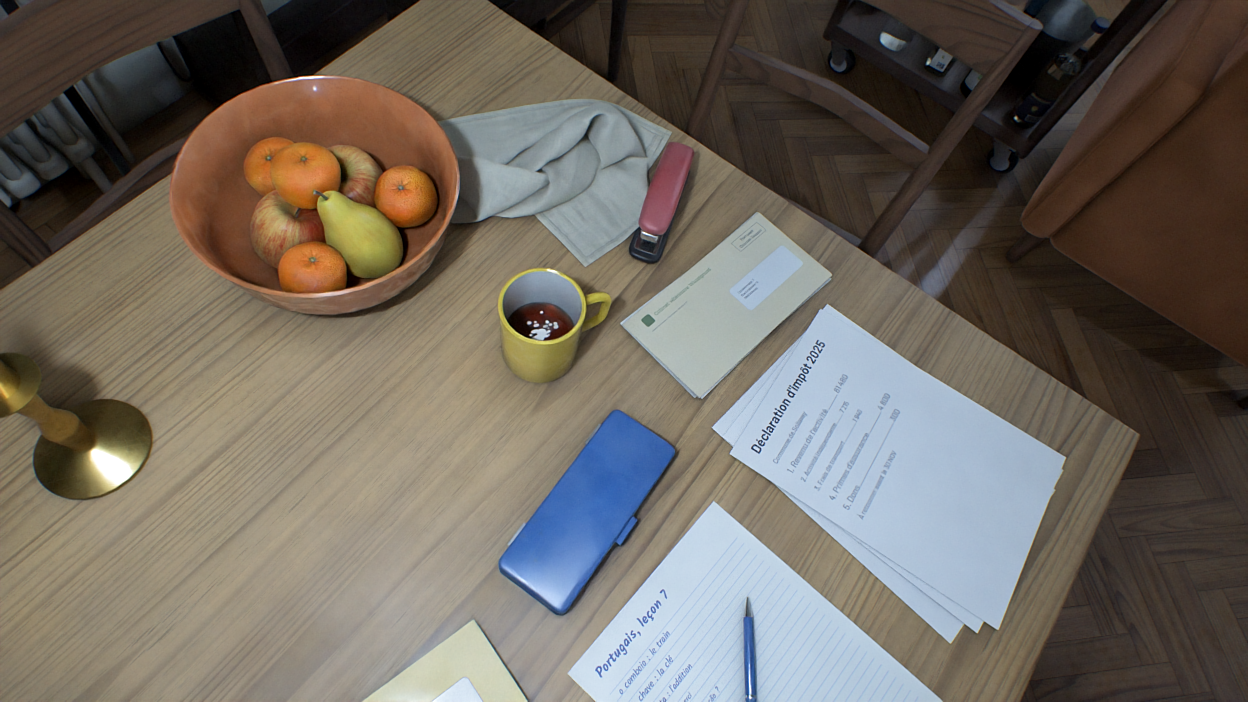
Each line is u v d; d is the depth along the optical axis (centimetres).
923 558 74.8
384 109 79.9
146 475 69.9
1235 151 136.2
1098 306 185.7
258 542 68.5
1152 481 167.0
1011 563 75.7
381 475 72.3
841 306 86.7
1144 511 163.7
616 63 193.2
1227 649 152.9
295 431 73.2
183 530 68.2
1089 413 84.4
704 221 89.5
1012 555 76.0
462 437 74.9
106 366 73.8
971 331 87.3
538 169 88.6
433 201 78.2
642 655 68.1
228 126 76.0
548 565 68.2
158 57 169.7
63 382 72.6
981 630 72.7
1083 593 154.3
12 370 57.2
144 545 67.3
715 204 90.8
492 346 79.4
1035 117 186.4
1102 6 234.9
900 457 79.1
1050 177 167.5
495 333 80.1
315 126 81.5
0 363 55.5
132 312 76.4
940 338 86.4
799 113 201.6
